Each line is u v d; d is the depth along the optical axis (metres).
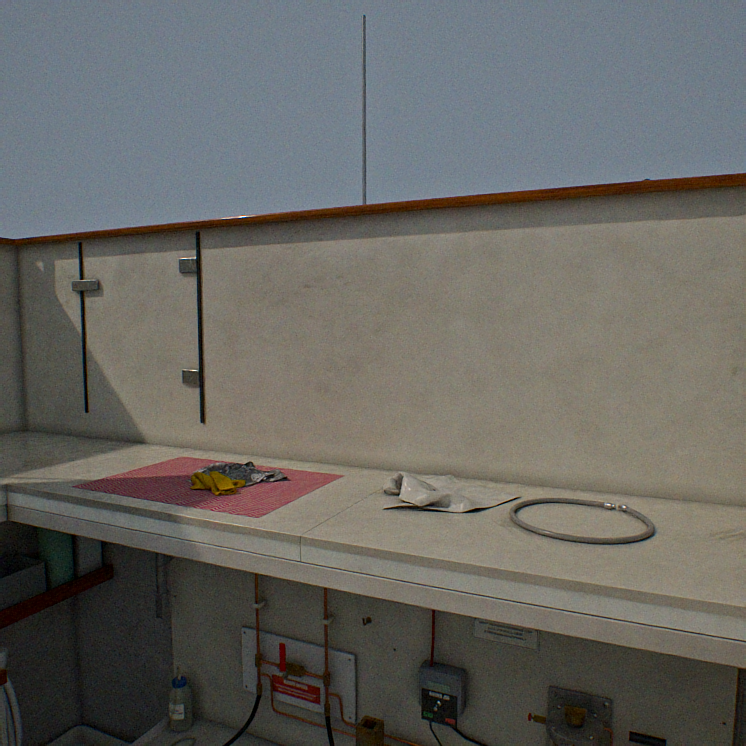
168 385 2.314
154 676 2.385
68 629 2.527
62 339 2.541
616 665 1.481
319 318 2.019
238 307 2.151
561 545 1.288
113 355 2.424
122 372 2.410
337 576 1.325
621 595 1.081
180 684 1.995
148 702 2.412
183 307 2.255
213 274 2.186
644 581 1.103
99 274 2.423
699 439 1.575
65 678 2.517
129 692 2.454
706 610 1.024
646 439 1.629
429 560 1.231
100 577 2.372
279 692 1.898
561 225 1.679
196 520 1.480
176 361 2.289
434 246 1.835
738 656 1.008
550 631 1.139
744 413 1.527
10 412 2.620
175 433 2.318
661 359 1.599
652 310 1.599
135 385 2.386
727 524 1.406
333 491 1.709
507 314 1.760
